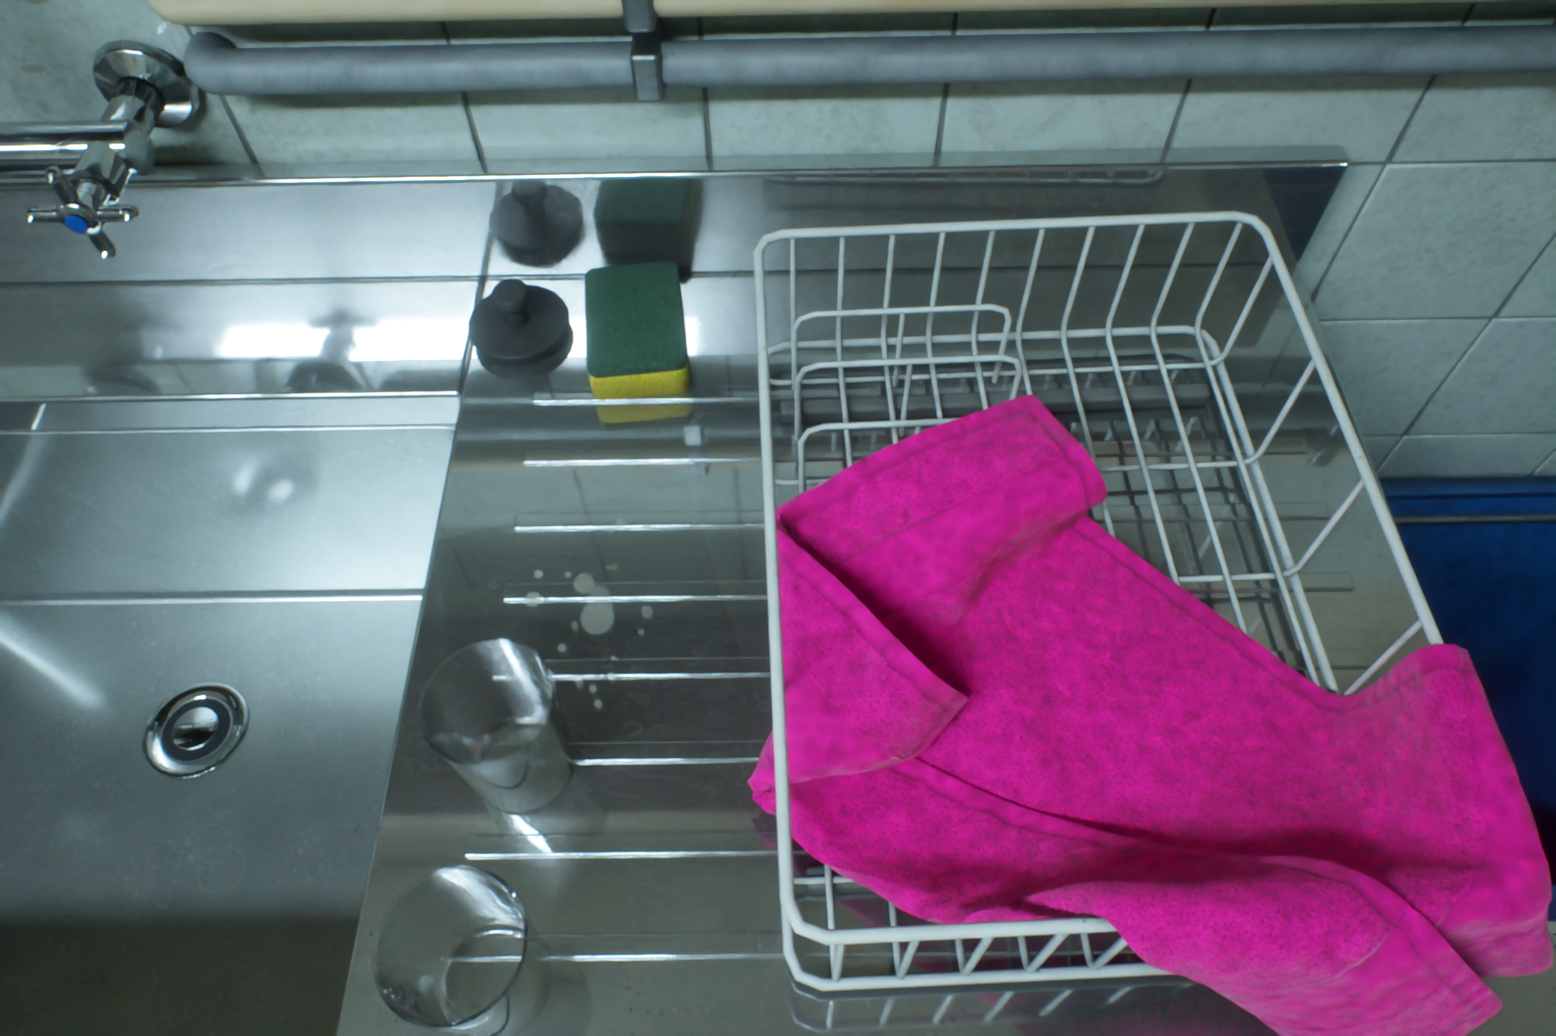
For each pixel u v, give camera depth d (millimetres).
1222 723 571
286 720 881
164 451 781
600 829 568
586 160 722
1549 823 1054
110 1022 759
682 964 531
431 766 588
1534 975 522
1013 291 775
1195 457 693
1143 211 742
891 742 534
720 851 558
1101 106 701
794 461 696
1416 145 727
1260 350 741
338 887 808
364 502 833
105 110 644
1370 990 427
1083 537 635
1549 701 1044
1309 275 826
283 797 846
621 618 636
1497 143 727
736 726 598
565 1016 519
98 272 783
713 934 536
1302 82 687
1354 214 777
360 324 767
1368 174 747
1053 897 449
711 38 659
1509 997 517
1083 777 558
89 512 842
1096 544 633
